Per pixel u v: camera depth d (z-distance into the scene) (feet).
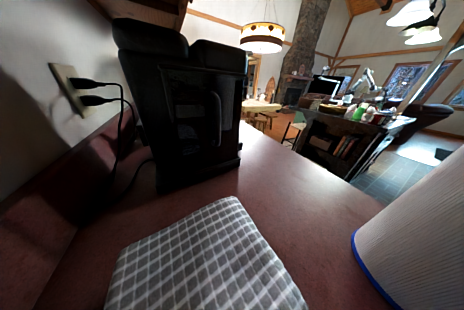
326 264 0.592
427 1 2.653
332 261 0.604
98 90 1.207
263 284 0.373
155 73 0.741
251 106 7.475
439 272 0.380
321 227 0.748
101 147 0.968
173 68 0.585
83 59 1.073
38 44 0.701
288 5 13.366
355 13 17.995
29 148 0.563
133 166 1.116
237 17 11.690
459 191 0.357
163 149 0.988
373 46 17.072
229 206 0.599
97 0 1.452
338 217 0.816
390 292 0.490
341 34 19.190
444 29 12.659
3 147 0.481
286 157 1.455
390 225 0.509
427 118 7.593
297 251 0.630
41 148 0.612
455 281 0.357
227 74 0.734
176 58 0.768
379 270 0.521
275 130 10.913
